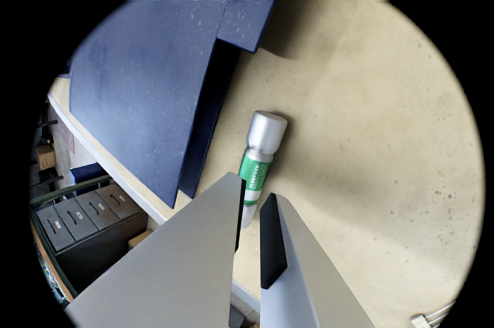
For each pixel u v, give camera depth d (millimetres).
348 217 79
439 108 53
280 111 78
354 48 59
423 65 51
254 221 103
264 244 53
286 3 63
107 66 95
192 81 73
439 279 68
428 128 56
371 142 66
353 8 54
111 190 1630
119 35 84
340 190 77
